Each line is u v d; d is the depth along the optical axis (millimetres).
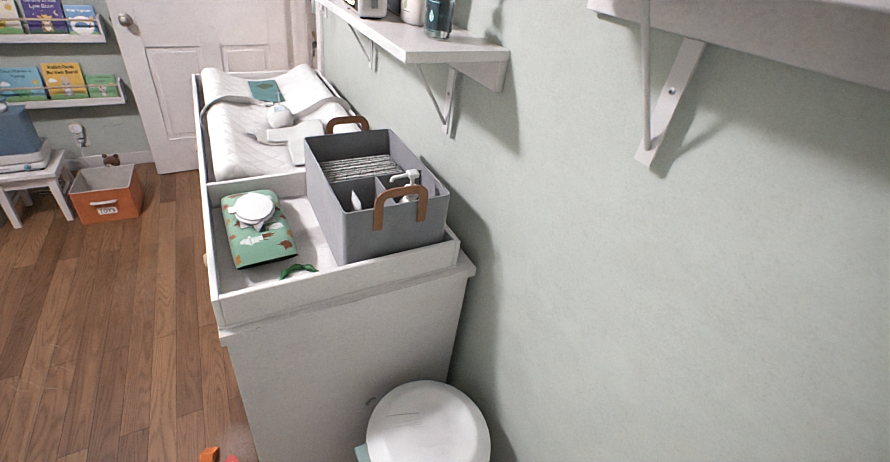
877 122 334
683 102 469
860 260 358
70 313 1725
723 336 476
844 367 382
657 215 524
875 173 340
